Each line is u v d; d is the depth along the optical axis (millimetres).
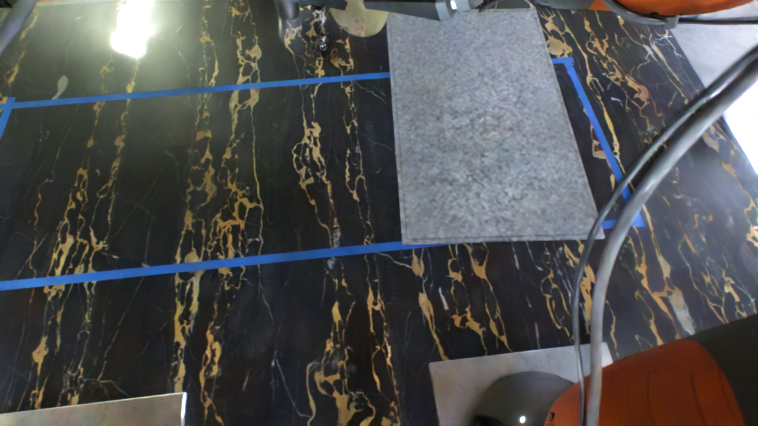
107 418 652
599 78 1002
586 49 1045
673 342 285
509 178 869
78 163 873
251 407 674
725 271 789
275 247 797
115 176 861
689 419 236
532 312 749
